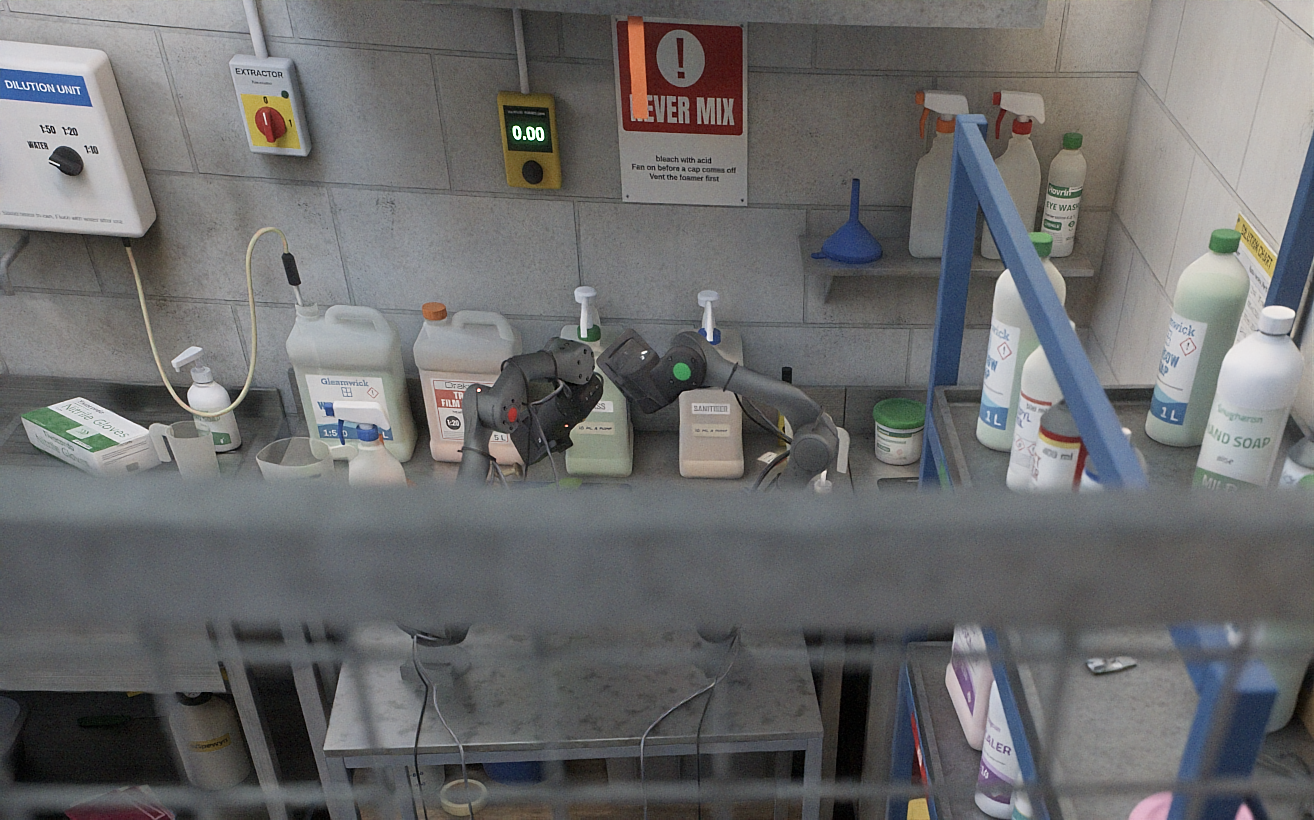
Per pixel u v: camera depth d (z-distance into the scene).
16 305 2.856
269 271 2.830
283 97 2.587
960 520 0.345
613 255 2.839
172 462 2.849
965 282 1.865
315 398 2.797
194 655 0.381
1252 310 2.121
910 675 2.193
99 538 0.330
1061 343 1.264
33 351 2.914
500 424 2.298
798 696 2.387
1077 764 1.357
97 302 2.857
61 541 0.330
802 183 2.775
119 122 2.607
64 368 2.937
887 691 0.406
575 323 2.920
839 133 2.723
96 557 0.333
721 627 0.355
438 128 2.681
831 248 2.738
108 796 0.411
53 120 2.552
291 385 2.956
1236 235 1.742
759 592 0.349
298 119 2.614
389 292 2.863
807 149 2.737
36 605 0.341
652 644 2.488
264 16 2.563
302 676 2.788
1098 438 1.140
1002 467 1.823
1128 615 0.361
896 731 2.349
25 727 3.135
